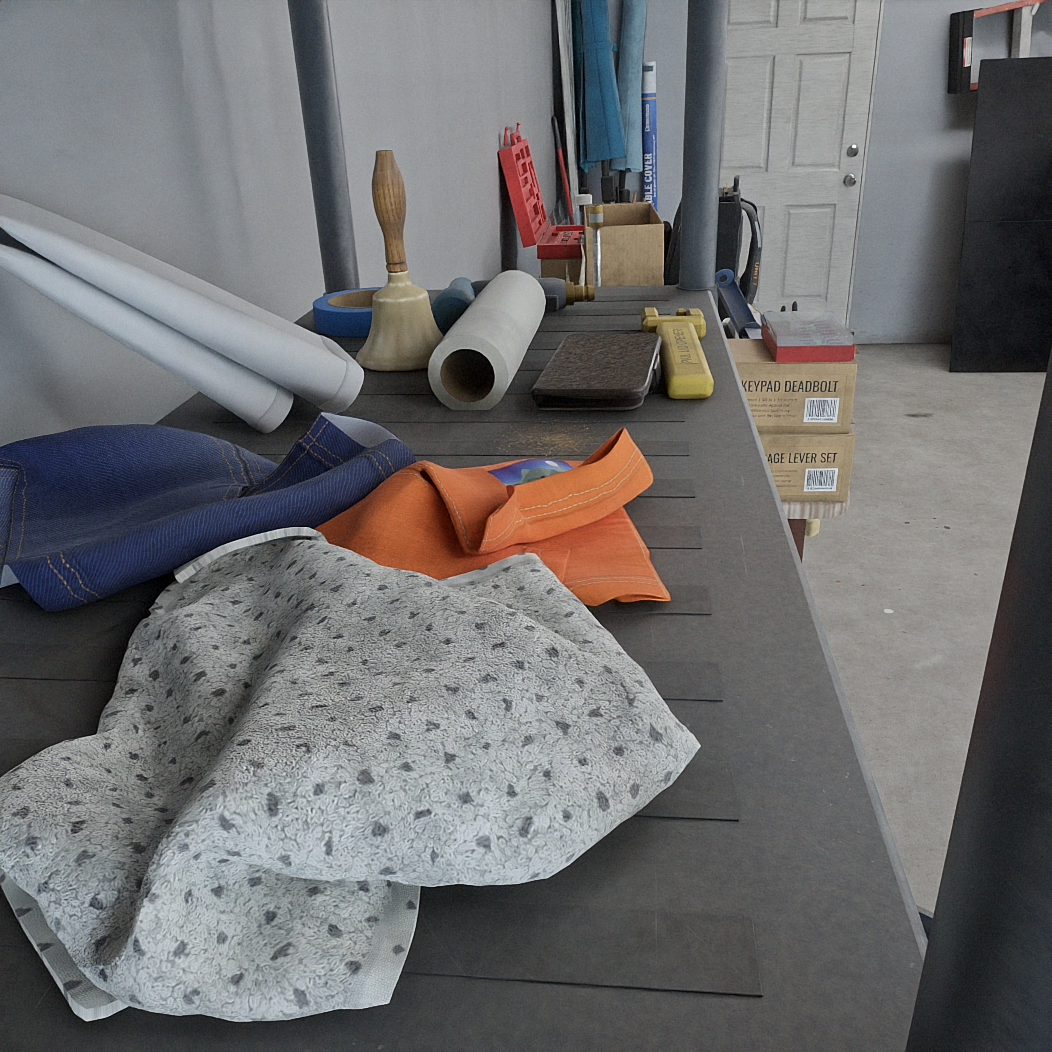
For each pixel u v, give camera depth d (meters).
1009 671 0.114
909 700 2.433
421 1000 0.231
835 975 0.233
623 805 0.263
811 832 0.277
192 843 0.223
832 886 0.258
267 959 0.226
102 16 0.721
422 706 0.271
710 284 0.964
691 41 0.871
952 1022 0.133
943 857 1.950
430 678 0.285
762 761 0.306
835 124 5.044
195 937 0.226
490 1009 0.228
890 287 5.378
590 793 0.259
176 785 0.296
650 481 0.479
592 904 0.256
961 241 5.229
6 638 0.395
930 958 0.142
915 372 4.984
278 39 1.075
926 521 3.371
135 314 0.538
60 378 0.673
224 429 0.627
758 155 5.152
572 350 0.693
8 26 0.614
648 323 0.781
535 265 3.861
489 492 0.445
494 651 0.297
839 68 4.927
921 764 2.210
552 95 4.548
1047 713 0.107
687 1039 0.219
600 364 0.655
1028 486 0.109
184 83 0.853
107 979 0.222
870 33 4.841
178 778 0.299
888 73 4.911
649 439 0.578
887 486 3.662
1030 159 4.645
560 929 0.248
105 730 0.311
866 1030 0.220
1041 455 0.106
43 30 0.650
